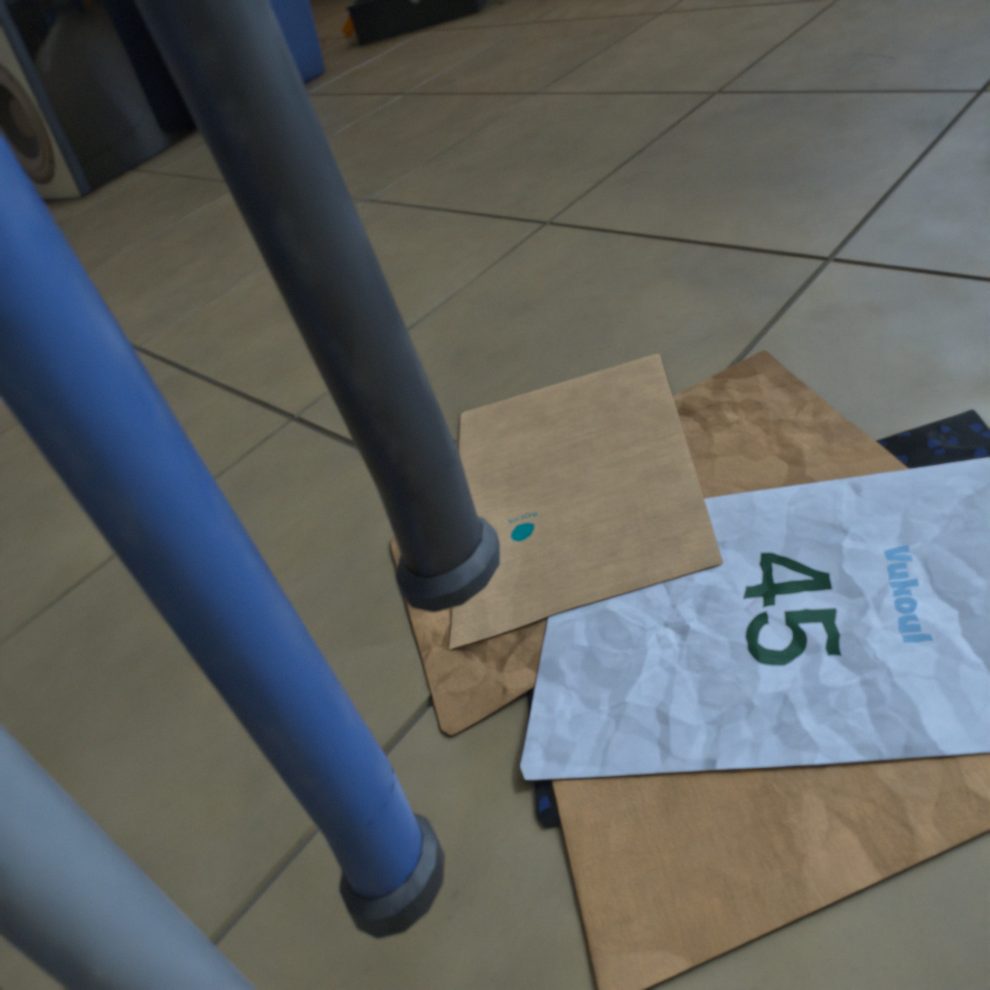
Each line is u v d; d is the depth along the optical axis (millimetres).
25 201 139
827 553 456
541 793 394
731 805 368
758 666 414
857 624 418
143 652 542
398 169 1168
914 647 400
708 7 1408
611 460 565
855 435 524
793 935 325
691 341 656
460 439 630
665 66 1218
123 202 1405
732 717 397
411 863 227
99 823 448
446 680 460
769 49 1157
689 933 332
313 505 617
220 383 809
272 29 160
